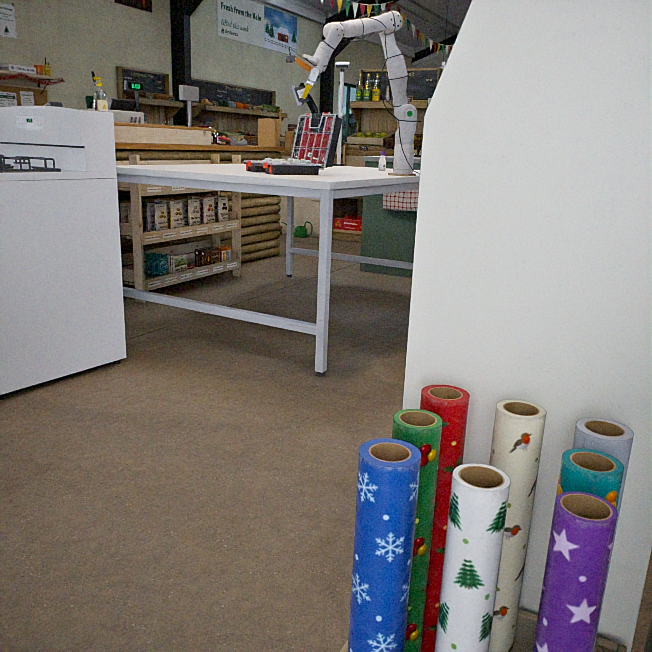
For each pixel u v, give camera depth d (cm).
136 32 739.4
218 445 207.1
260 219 524.6
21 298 234.6
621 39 58.2
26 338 239.2
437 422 59.8
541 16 60.9
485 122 65.5
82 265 252.9
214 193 457.3
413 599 63.4
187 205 411.0
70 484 180.8
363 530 53.8
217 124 891.4
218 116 890.6
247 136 903.0
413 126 312.4
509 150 65.0
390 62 303.7
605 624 71.6
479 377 72.1
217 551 153.7
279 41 992.8
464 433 66.8
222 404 239.3
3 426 214.9
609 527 44.8
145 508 170.4
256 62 950.4
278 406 239.4
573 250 64.3
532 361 68.8
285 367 281.1
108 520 164.5
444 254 70.8
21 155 270.3
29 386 249.6
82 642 124.7
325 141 296.6
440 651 53.6
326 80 1121.8
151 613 132.9
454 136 67.4
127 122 416.5
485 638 52.3
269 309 377.3
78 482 182.0
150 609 134.0
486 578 50.3
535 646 49.9
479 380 72.2
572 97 61.2
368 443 55.1
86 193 248.4
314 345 313.2
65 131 246.9
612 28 58.4
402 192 464.4
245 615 133.3
